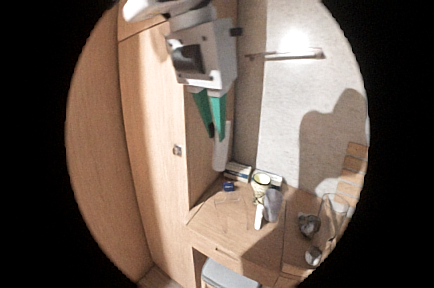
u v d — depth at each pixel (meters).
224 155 0.315
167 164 0.575
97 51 0.527
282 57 0.657
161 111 0.526
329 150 0.578
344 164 0.534
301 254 0.387
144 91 0.553
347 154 0.526
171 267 0.809
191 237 0.508
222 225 0.508
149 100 0.548
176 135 0.513
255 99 0.800
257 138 0.833
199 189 0.627
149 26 0.471
